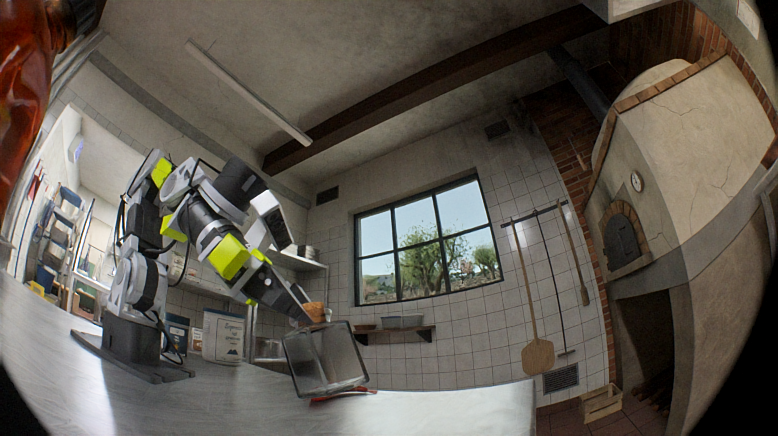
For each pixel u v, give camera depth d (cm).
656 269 55.6
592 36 179.0
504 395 19.3
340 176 354.1
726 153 28.0
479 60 193.5
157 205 37.9
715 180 32.0
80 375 6.0
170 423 8.5
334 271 280.9
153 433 5.8
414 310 210.1
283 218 27.0
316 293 278.1
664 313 69.7
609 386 74.3
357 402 25.4
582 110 201.3
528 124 233.7
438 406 21.0
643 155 62.7
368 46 208.3
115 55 159.0
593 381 90.7
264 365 199.2
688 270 32.4
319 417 19.0
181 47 186.2
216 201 24.9
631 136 69.1
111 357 13.8
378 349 205.8
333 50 209.9
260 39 194.5
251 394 23.7
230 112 257.7
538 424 88.7
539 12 171.6
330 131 259.3
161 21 160.1
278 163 294.7
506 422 12.2
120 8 134.4
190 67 205.3
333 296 264.0
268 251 228.4
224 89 232.4
